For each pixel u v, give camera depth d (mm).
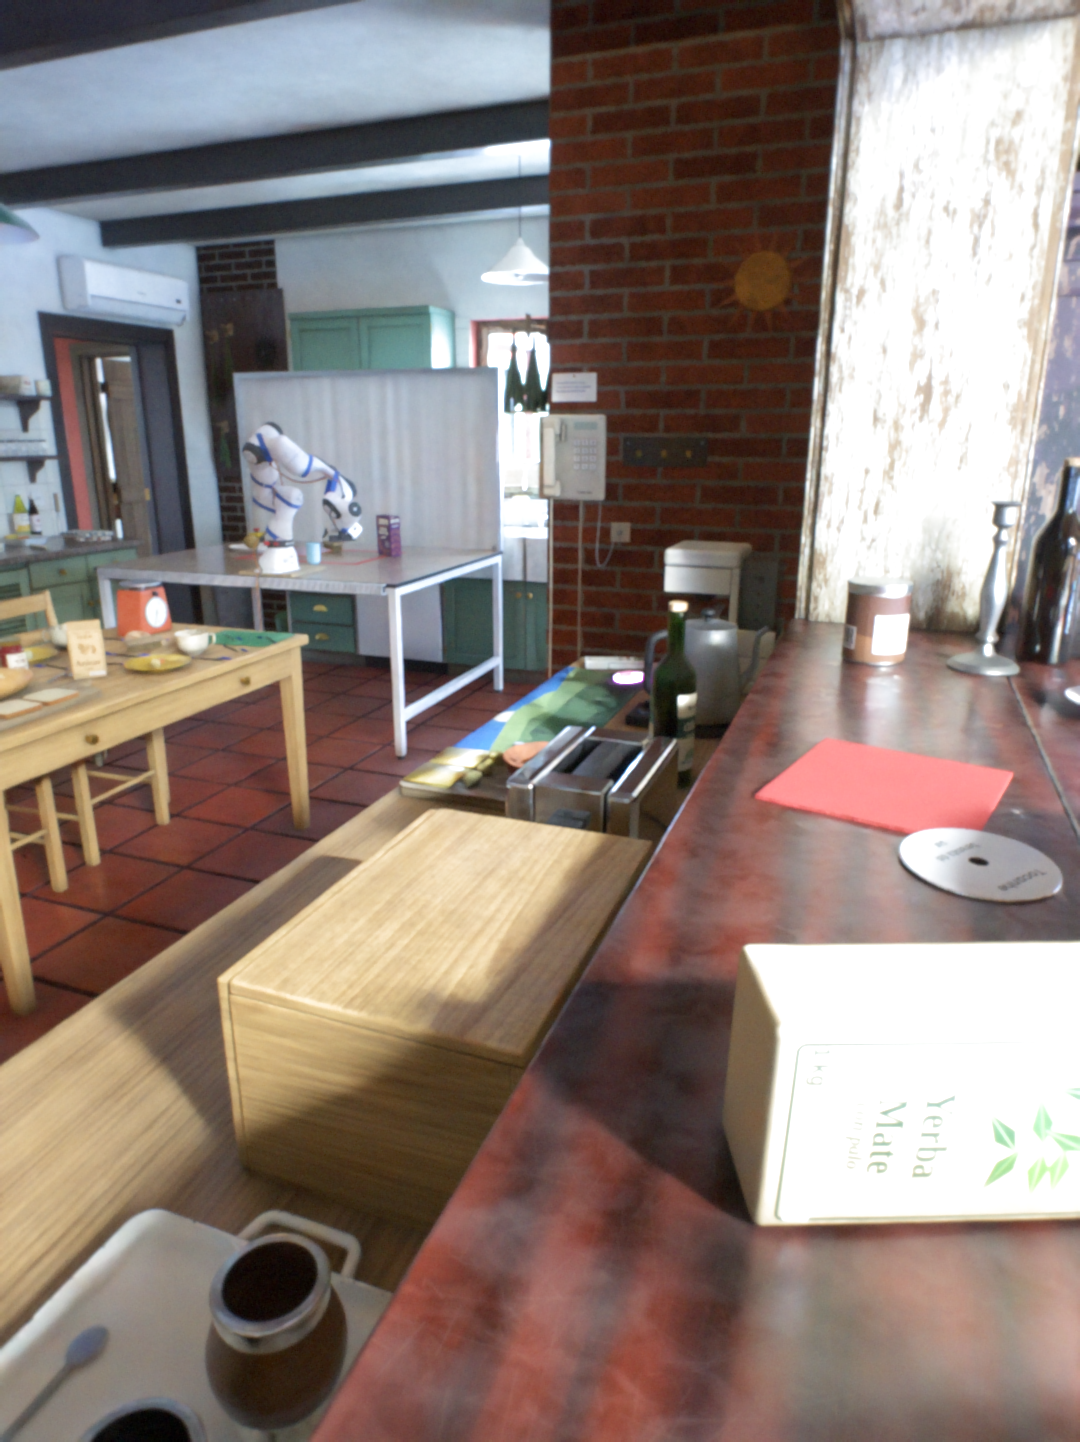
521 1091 484
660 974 589
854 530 1625
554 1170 432
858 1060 366
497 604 5309
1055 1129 379
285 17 2788
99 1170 749
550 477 2628
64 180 4342
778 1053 366
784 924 649
